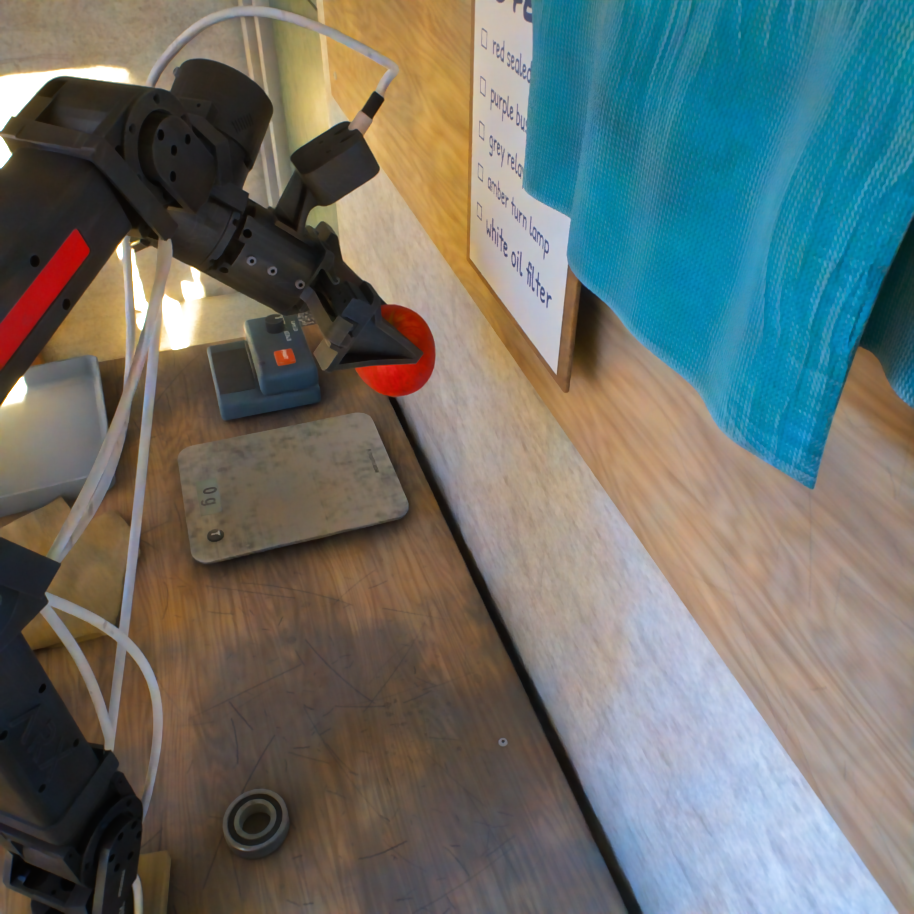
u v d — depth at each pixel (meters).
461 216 0.673
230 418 1.112
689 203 0.231
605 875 0.682
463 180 0.650
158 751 0.594
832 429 0.313
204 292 2.377
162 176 0.463
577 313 0.462
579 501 0.614
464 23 0.580
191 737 0.774
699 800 0.530
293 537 0.932
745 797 0.474
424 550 0.948
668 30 0.224
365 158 0.546
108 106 0.446
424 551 0.947
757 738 0.448
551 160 0.310
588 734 0.703
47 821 0.520
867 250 0.176
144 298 2.332
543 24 0.287
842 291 0.185
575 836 0.706
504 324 0.630
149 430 0.513
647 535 0.477
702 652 0.485
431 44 0.655
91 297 2.283
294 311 0.607
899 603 0.299
